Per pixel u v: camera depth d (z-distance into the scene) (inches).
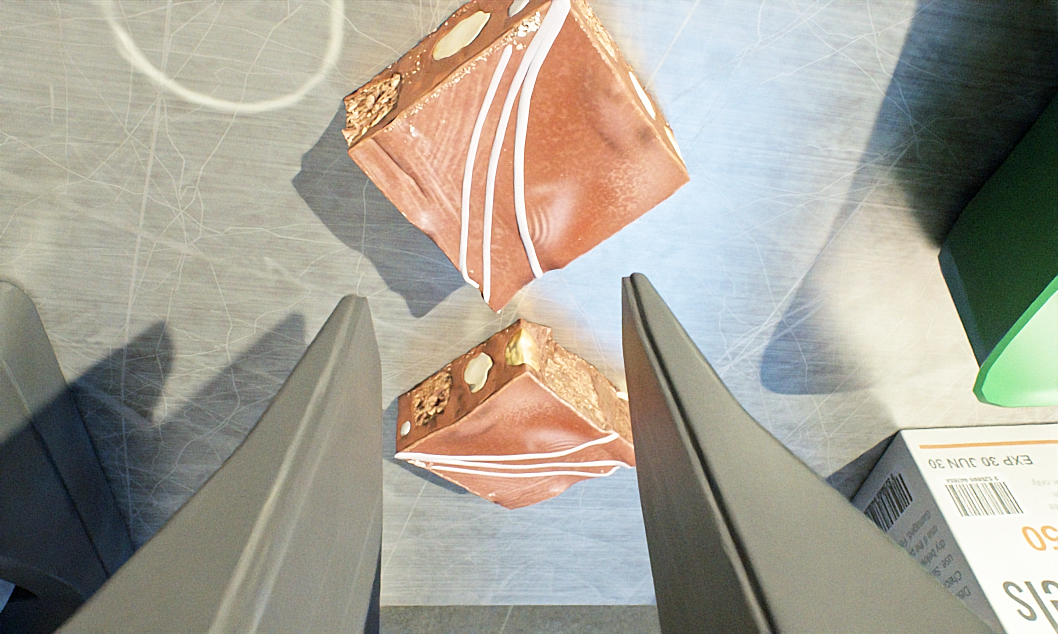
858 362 9.51
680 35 6.16
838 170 7.30
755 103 6.68
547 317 8.42
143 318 7.87
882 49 6.42
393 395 9.16
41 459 7.69
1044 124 6.78
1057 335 7.79
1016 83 6.78
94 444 9.31
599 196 6.13
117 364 8.33
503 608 97.09
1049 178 6.60
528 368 7.88
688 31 6.14
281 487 2.55
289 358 8.52
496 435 8.39
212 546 2.32
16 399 7.16
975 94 6.82
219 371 8.56
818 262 8.18
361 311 3.53
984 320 7.14
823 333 9.05
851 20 6.20
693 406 2.73
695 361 2.97
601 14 5.97
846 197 7.56
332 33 5.89
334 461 2.99
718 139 6.92
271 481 2.55
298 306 7.95
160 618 2.11
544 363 8.20
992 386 7.34
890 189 7.53
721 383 2.85
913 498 10.36
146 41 5.80
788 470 2.43
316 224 7.20
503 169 5.84
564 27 5.08
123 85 6.03
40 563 8.08
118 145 6.41
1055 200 6.49
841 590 2.04
